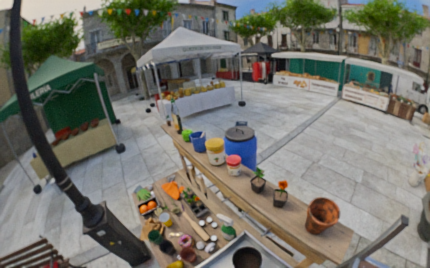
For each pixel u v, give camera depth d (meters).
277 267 0.646
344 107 5.598
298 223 0.407
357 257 0.272
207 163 0.718
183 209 1.059
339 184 2.107
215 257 0.675
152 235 0.808
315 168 2.538
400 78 5.314
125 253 1.050
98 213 0.864
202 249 0.783
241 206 0.724
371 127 3.806
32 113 0.391
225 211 1.044
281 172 2.554
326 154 2.866
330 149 3.007
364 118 4.478
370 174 2.136
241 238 0.796
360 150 2.830
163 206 1.086
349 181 2.115
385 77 5.442
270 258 0.680
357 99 5.910
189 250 0.739
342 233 0.338
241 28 13.832
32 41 1.939
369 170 2.231
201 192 1.161
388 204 1.480
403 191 1.550
